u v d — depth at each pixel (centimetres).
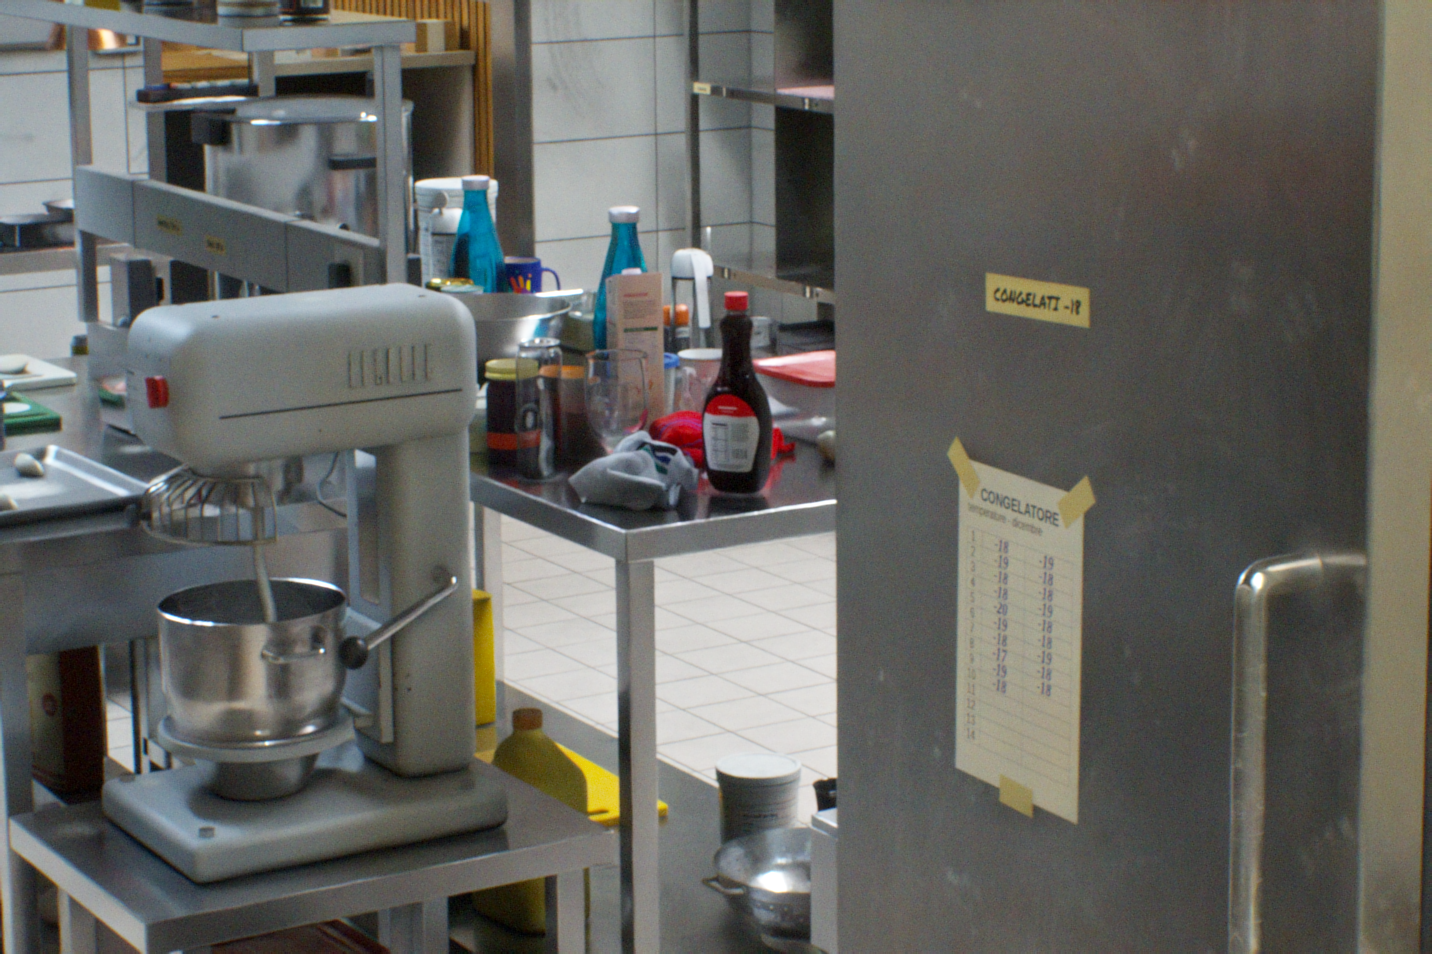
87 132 573.4
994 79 229.3
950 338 237.1
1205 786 216.5
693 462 463.3
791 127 865.9
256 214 505.1
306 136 555.5
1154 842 221.9
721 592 797.6
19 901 450.6
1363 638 201.7
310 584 438.8
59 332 854.1
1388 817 204.6
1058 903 232.2
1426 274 199.8
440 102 1122.6
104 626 460.3
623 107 931.3
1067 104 222.3
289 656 415.1
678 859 523.9
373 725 435.2
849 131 245.9
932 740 244.1
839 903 257.8
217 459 413.1
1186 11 210.5
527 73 913.5
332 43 454.0
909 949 249.6
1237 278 208.7
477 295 557.7
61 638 457.2
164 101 723.4
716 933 490.1
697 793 557.9
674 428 468.5
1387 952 206.2
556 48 917.5
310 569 475.5
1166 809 220.4
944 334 237.7
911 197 239.6
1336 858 205.8
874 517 248.1
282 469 420.5
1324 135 200.3
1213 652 214.4
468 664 437.4
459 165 1114.7
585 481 443.2
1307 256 202.7
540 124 918.3
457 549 433.8
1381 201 197.1
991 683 236.7
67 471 484.7
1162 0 212.5
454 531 433.2
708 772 652.1
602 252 934.4
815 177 872.0
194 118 564.7
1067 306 224.5
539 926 490.0
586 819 437.3
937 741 243.6
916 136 238.3
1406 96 196.9
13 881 449.8
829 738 674.2
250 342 412.2
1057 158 223.9
